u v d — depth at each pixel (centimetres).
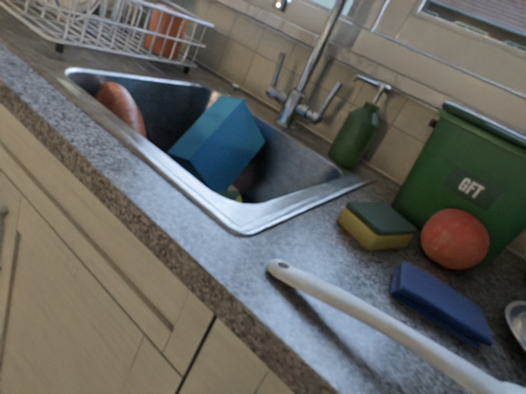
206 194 40.4
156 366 42.8
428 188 56.6
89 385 54.5
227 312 29.3
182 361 39.9
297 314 29.9
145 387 44.8
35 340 62.8
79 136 40.5
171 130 82.6
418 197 57.8
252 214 40.7
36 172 53.1
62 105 45.4
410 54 81.1
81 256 48.3
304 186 74.8
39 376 64.4
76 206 48.5
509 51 71.8
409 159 77.4
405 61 81.8
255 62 94.5
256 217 40.5
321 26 91.2
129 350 45.5
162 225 32.8
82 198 47.3
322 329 29.6
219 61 100.8
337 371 26.4
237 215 39.2
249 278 31.4
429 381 29.5
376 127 69.4
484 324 37.4
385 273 42.0
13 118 54.4
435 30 77.7
